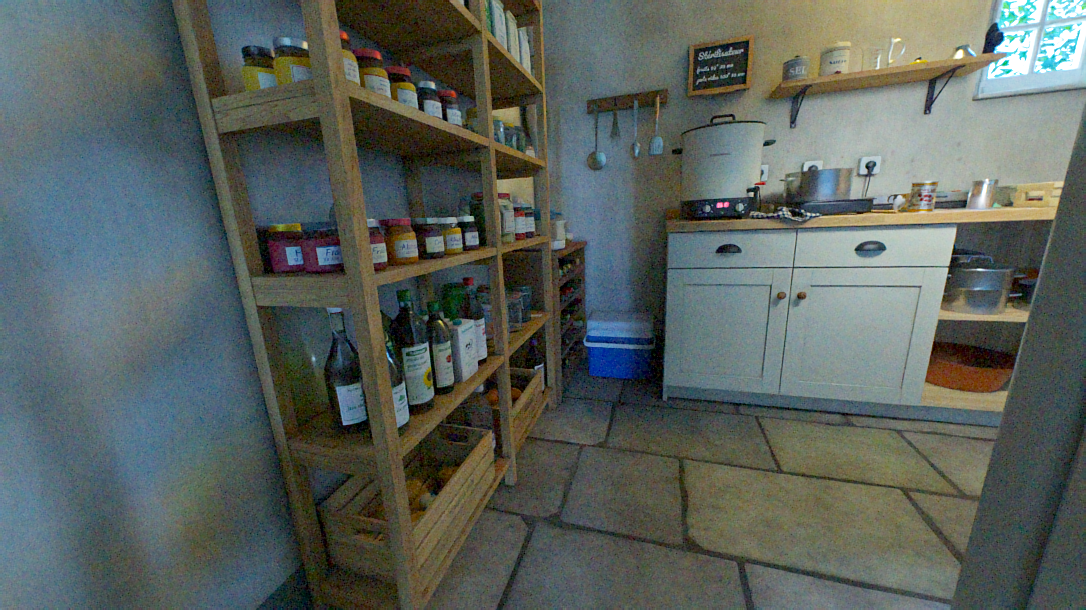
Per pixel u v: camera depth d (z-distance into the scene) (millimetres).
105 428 581
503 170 1695
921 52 1769
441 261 895
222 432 737
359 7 903
